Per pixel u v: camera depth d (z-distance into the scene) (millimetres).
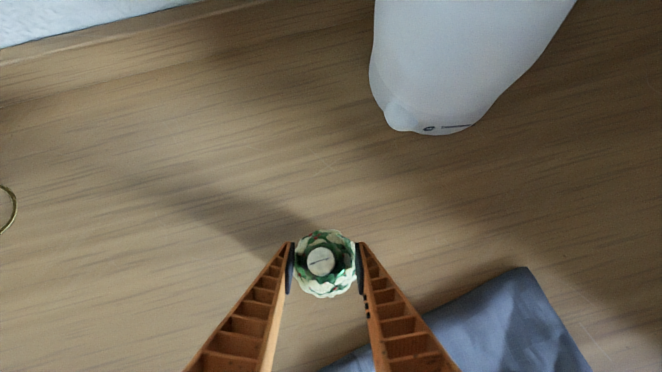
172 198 240
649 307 223
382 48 184
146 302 227
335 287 201
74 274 231
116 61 240
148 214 238
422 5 141
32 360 222
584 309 223
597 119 247
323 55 259
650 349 218
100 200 241
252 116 251
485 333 211
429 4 138
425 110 205
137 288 229
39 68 228
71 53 223
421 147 245
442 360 118
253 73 257
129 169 245
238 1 223
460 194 238
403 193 239
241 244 234
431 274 228
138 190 242
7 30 211
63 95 256
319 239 190
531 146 244
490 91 178
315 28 260
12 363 221
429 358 118
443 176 241
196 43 243
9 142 250
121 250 234
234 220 237
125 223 237
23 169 246
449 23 139
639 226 233
